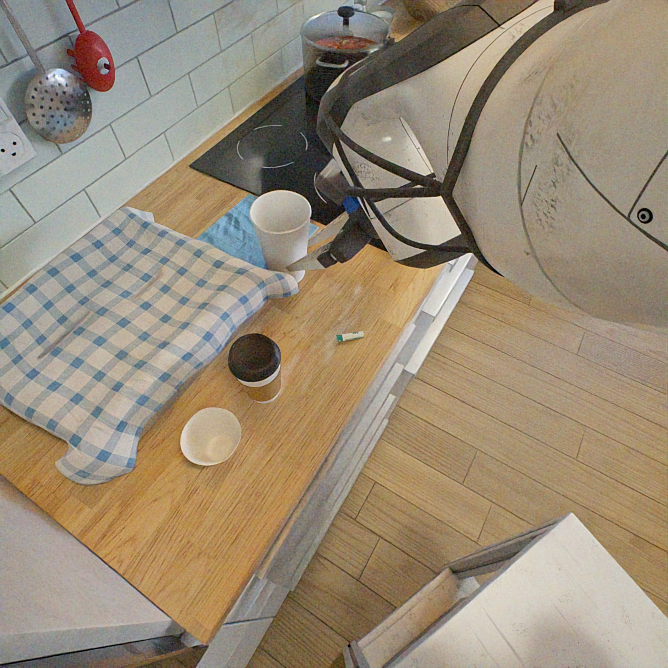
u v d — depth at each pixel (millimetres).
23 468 556
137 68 735
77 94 646
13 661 249
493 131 151
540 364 1656
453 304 1307
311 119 975
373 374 628
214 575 490
